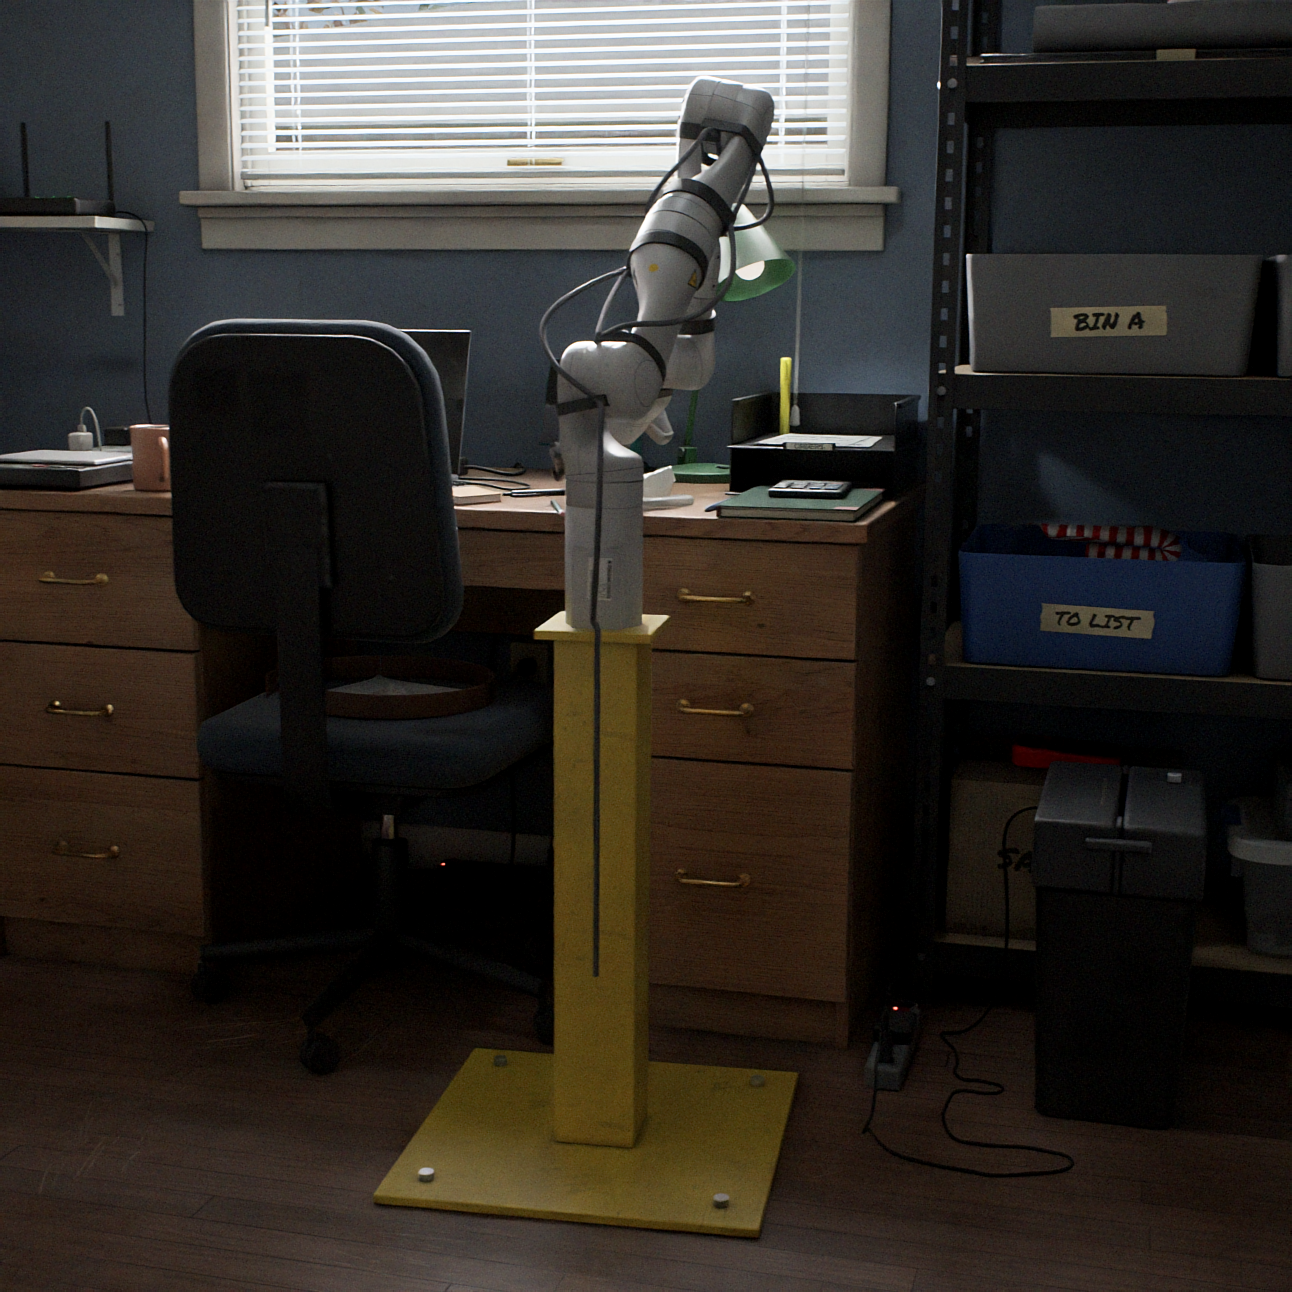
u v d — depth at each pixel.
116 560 2.839
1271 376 2.686
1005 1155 2.367
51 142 3.470
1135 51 2.585
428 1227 2.170
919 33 3.044
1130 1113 2.446
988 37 2.997
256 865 3.066
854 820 2.635
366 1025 2.771
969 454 3.139
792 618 2.585
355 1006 2.845
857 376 3.164
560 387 2.210
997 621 2.756
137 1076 2.583
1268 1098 2.544
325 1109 2.483
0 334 3.566
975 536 3.003
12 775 2.951
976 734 3.217
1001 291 2.675
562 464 2.702
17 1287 2.031
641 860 2.319
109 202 3.371
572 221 3.230
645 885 2.355
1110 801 2.481
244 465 2.466
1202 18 2.561
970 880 2.871
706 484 3.043
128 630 2.854
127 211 3.455
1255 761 3.105
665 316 2.229
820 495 2.665
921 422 3.150
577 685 2.252
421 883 3.446
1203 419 3.034
